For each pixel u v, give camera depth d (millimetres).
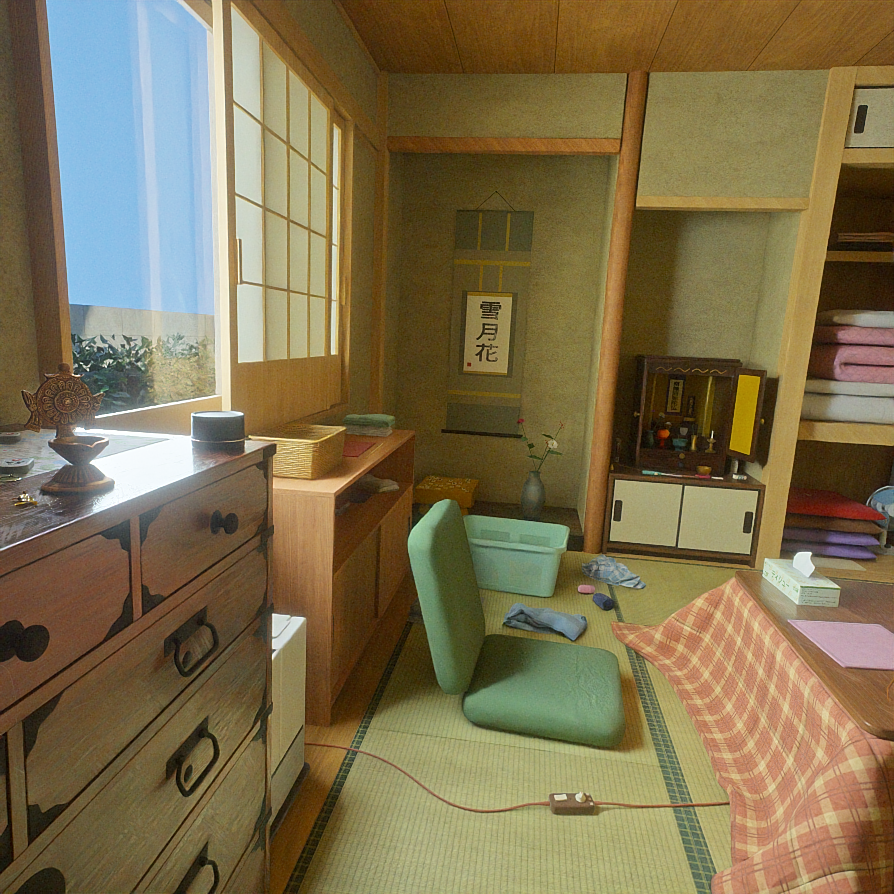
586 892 1371
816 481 4182
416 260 3947
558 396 3976
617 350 3320
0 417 1097
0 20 1055
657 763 1794
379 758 1745
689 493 3398
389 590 2609
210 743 925
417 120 3275
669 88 3099
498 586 2915
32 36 1071
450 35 2815
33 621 572
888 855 1269
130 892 759
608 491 3449
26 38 1072
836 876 1222
